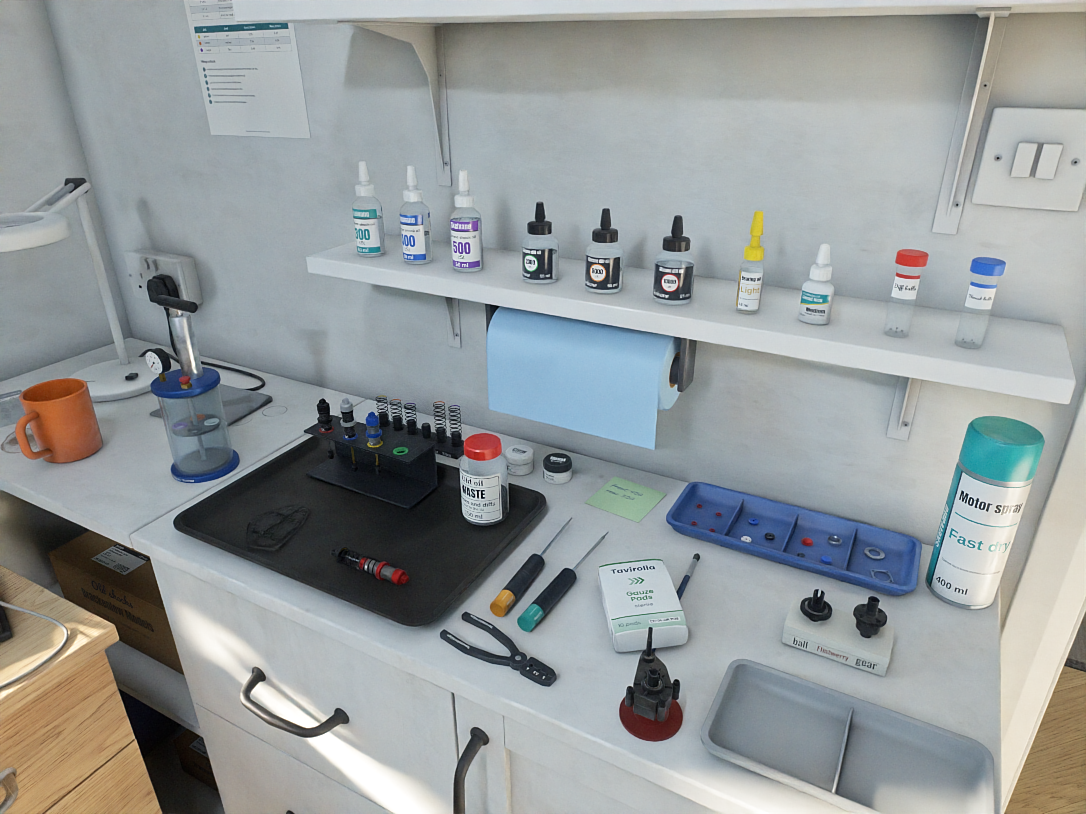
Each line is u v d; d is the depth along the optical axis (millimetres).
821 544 846
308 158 1087
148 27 1137
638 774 604
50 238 948
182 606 903
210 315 1339
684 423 959
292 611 762
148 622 1181
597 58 830
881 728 616
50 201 1081
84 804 945
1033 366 626
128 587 1186
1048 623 822
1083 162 655
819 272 699
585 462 1018
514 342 882
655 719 617
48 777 893
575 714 636
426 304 1088
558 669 682
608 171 875
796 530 870
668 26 782
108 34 1185
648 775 599
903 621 737
